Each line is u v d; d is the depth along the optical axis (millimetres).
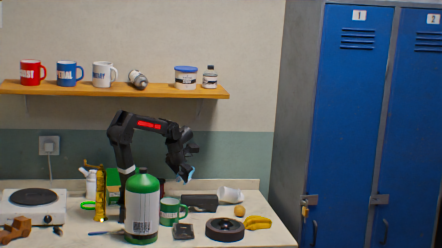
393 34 2585
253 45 2960
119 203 2657
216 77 2853
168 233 2590
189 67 2845
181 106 2969
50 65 2816
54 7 2760
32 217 2554
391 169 2734
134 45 2861
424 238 2848
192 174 2896
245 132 3056
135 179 2440
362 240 2794
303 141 2680
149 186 2425
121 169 2585
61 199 2697
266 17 2939
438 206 2820
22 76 2678
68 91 2655
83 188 2962
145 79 2739
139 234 2458
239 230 2559
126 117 2526
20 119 2850
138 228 2452
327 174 2685
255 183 3112
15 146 2875
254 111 3039
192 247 2489
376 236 2801
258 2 2915
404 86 2651
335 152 2667
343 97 2614
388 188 2754
